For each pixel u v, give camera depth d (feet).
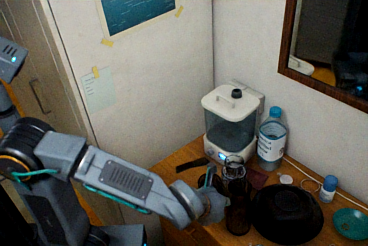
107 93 3.788
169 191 2.113
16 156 1.936
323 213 3.657
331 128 3.667
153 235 5.882
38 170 2.009
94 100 3.721
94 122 3.873
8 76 2.264
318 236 3.461
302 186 3.948
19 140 1.985
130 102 4.078
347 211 3.605
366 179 3.626
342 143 3.647
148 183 2.088
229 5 3.983
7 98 2.515
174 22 3.923
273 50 3.783
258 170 4.185
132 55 3.765
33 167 1.981
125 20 3.491
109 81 3.728
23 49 2.353
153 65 4.031
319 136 3.858
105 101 3.824
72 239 2.567
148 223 5.599
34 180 2.069
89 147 2.047
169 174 4.259
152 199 2.076
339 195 3.812
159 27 3.819
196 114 5.022
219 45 4.474
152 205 2.068
